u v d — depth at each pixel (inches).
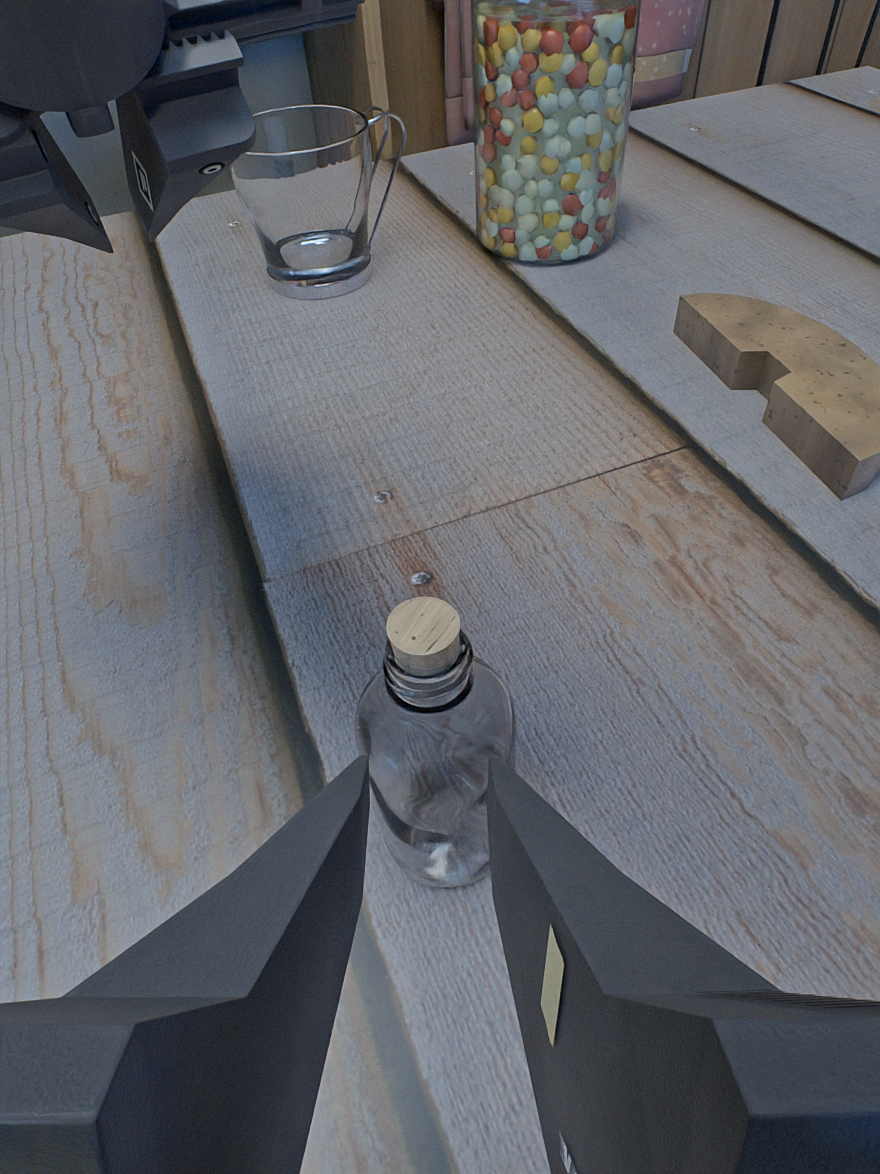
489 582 11.56
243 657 10.81
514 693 10.16
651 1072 2.23
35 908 8.51
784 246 18.79
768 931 7.94
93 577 12.08
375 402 15.03
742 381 14.52
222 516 12.92
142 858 8.85
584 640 10.70
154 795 9.40
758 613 10.87
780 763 9.25
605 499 12.71
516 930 3.85
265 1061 2.80
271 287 18.60
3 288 19.49
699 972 2.72
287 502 13.09
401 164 24.12
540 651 10.61
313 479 13.48
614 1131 2.55
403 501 12.94
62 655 11.01
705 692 10.01
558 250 18.32
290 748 9.76
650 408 14.41
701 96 49.60
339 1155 6.83
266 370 16.06
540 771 9.35
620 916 3.06
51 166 8.35
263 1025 2.75
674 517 12.32
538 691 10.16
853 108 25.67
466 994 7.69
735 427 13.87
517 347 16.16
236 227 21.37
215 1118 2.34
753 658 10.34
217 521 12.84
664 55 40.52
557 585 11.44
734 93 27.43
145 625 11.33
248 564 12.10
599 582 11.44
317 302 18.03
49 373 16.46
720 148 23.66
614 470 13.21
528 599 11.28
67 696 10.50
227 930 2.93
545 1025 3.37
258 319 17.61
